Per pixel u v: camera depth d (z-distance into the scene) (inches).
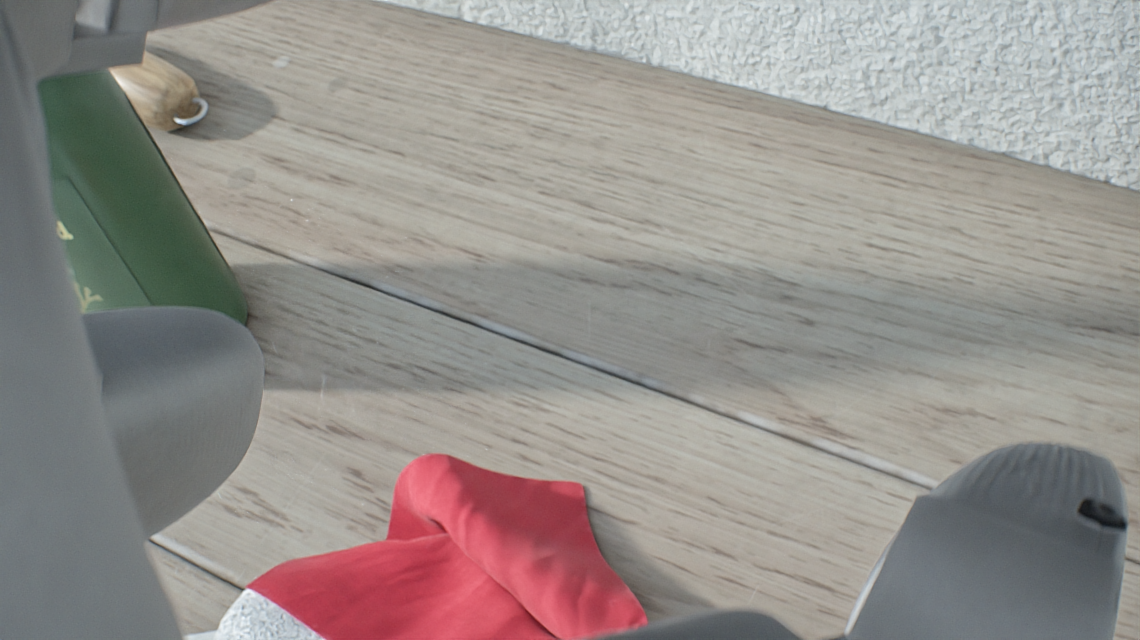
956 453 22.14
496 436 24.26
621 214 26.42
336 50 30.91
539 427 24.17
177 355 6.92
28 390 2.16
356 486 24.33
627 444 23.59
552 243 26.40
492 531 21.60
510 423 24.35
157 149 24.42
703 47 27.49
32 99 2.95
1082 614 3.92
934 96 25.22
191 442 6.93
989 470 4.81
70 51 5.21
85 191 23.27
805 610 21.24
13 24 3.16
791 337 24.06
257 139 29.86
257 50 31.55
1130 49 22.27
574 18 28.81
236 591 23.69
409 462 24.36
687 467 23.09
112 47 5.76
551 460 23.75
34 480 2.08
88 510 2.14
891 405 22.89
